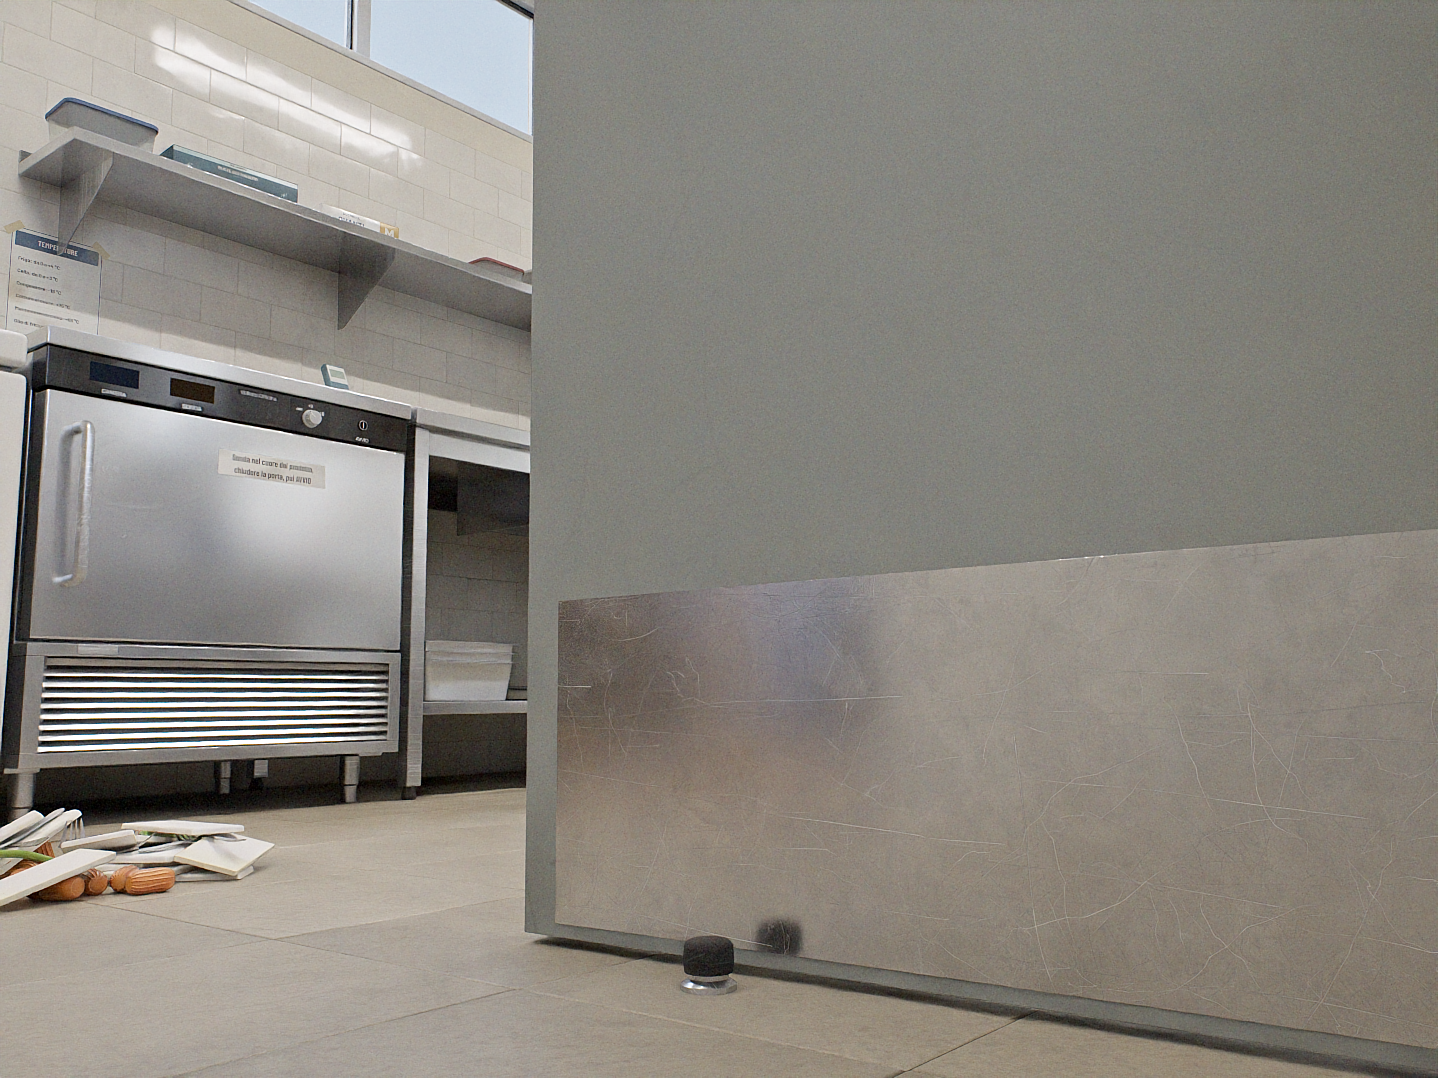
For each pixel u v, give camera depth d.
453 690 2.993
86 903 1.329
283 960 1.011
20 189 2.907
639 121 1.092
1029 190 0.853
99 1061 0.731
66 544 2.195
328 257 3.436
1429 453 0.688
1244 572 0.740
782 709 0.933
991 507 0.846
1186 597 0.759
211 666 2.397
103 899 1.355
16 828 1.481
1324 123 0.740
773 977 0.926
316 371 3.482
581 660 1.066
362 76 3.706
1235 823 0.729
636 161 1.089
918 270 0.901
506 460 3.061
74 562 2.159
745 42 1.025
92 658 2.330
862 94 0.948
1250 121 0.767
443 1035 0.774
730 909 0.943
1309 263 0.737
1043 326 0.836
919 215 0.905
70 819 1.538
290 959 1.015
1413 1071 0.686
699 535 1.002
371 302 3.652
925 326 0.893
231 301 3.299
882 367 0.911
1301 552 0.722
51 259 2.944
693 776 0.978
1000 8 0.882
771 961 0.918
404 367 3.723
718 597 0.982
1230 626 0.742
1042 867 0.797
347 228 3.252
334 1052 0.740
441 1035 0.774
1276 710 0.721
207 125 3.295
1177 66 0.799
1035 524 0.825
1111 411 0.801
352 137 3.656
